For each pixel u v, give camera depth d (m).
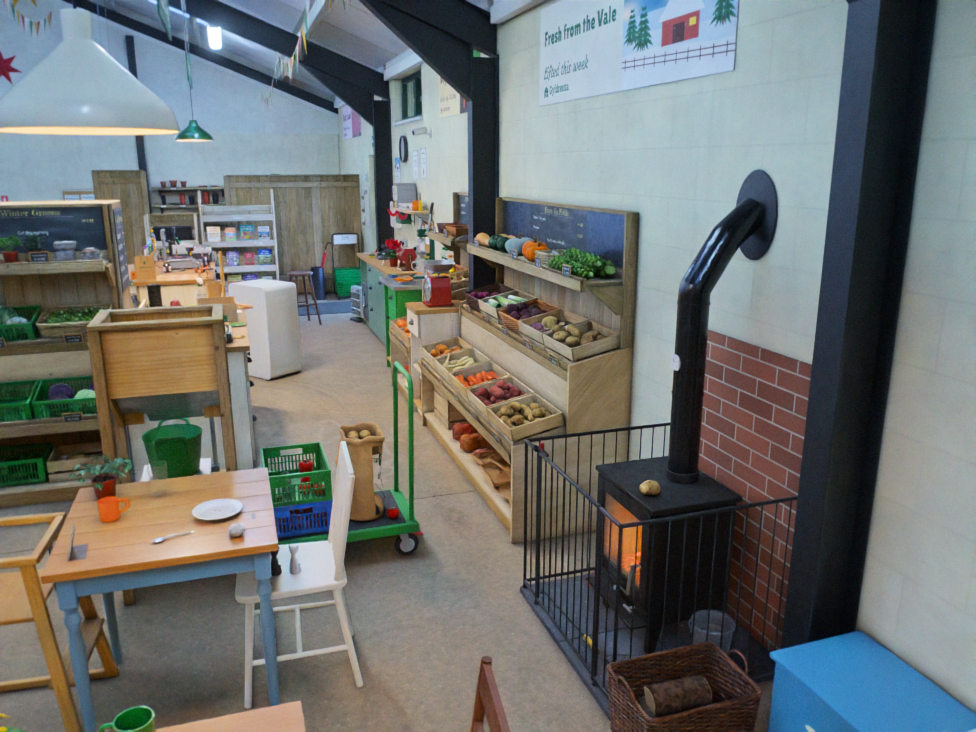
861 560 2.627
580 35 4.353
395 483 4.275
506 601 3.572
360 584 3.714
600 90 4.179
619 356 4.057
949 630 2.321
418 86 8.516
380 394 6.806
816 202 2.715
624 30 3.880
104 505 2.657
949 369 2.253
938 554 2.340
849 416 2.522
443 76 5.605
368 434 3.990
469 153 5.822
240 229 11.183
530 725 2.774
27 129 1.773
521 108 5.313
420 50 5.456
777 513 3.035
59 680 2.508
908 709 2.255
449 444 5.274
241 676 3.035
